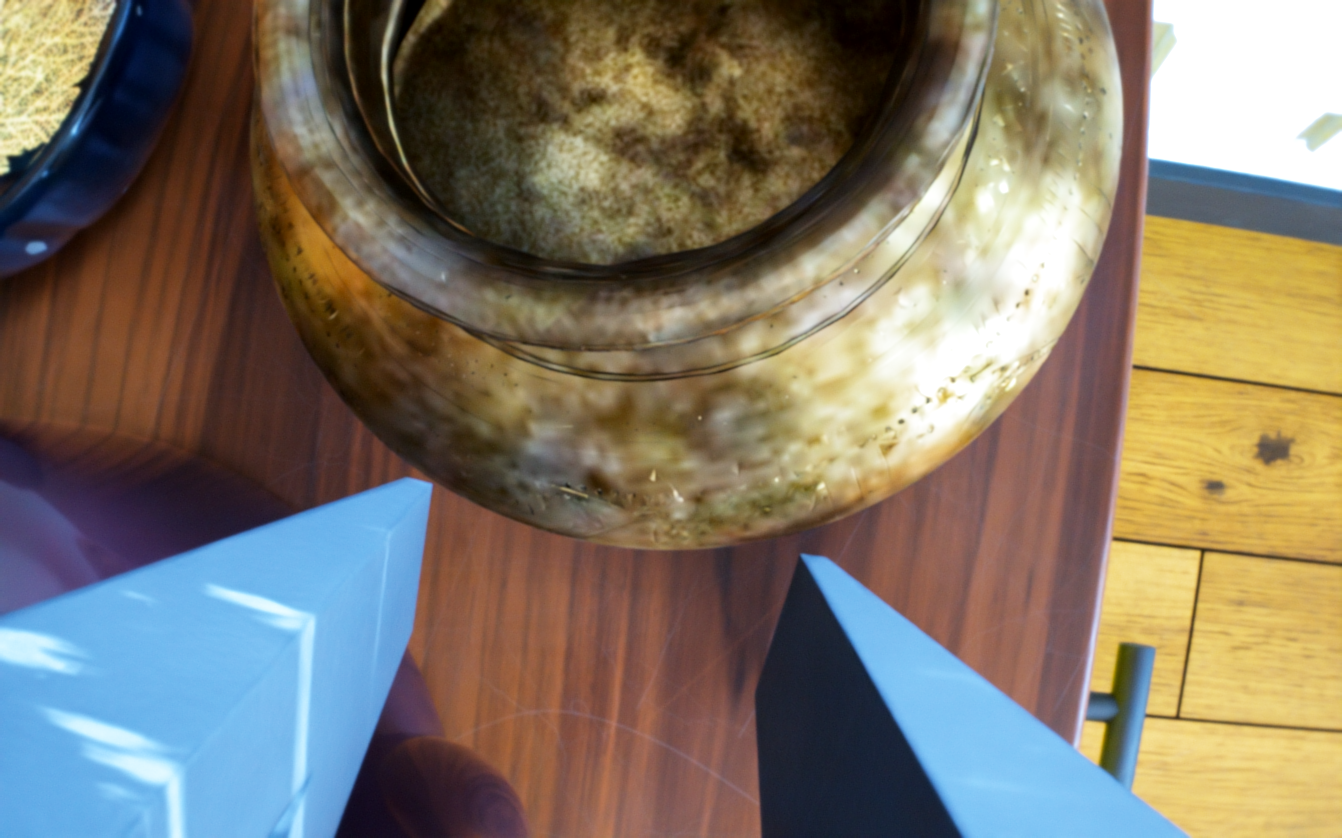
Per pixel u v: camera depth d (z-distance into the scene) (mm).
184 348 291
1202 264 804
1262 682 782
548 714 275
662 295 151
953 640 265
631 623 274
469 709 277
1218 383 798
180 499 229
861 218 148
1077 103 187
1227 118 627
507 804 200
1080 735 261
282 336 288
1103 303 265
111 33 236
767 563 271
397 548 64
